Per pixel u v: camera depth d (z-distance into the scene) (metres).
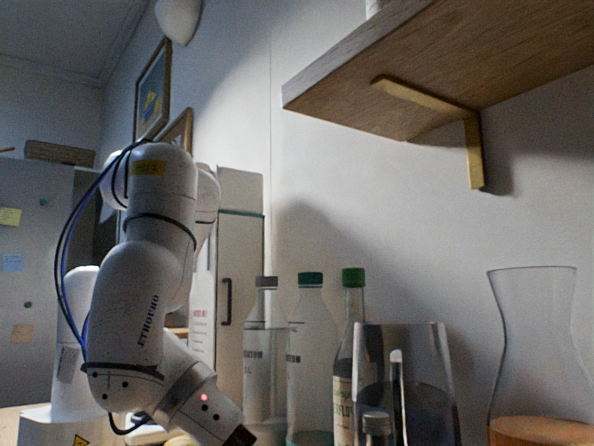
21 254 1.914
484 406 0.510
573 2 0.352
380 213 0.681
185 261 0.496
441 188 0.590
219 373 0.799
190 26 1.491
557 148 0.470
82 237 2.717
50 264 1.971
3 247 1.882
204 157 1.317
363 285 0.598
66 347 0.613
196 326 0.871
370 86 0.483
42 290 1.936
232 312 0.833
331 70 0.457
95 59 2.682
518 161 0.505
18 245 1.914
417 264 0.612
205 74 1.377
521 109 0.508
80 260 2.689
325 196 0.802
